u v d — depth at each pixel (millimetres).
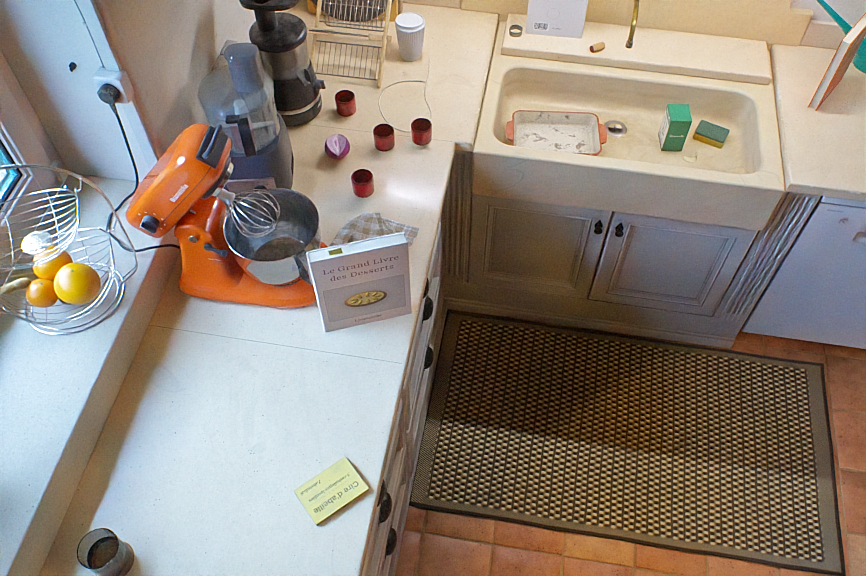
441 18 2552
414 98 2334
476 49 2461
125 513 1623
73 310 1768
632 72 2430
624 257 2578
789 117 2284
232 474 1671
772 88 2388
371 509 1627
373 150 2213
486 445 2660
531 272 2737
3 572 1438
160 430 1729
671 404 2743
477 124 2295
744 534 2481
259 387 1789
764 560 2434
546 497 2556
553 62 2457
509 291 2838
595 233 2438
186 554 1575
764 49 2441
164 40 1813
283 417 1746
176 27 1862
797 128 2258
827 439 2663
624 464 2618
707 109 2456
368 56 2445
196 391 1784
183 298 1930
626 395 2764
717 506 2534
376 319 1883
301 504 1633
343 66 2419
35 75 1733
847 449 2647
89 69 1690
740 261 2471
